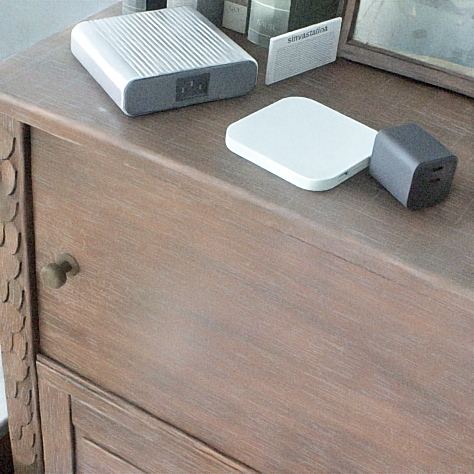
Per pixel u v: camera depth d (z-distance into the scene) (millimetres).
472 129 743
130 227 752
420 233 635
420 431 712
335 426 757
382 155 652
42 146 752
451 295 604
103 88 717
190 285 753
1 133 753
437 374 674
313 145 680
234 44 734
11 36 1210
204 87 718
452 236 636
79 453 973
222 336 767
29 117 711
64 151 743
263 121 697
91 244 787
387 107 752
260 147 671
